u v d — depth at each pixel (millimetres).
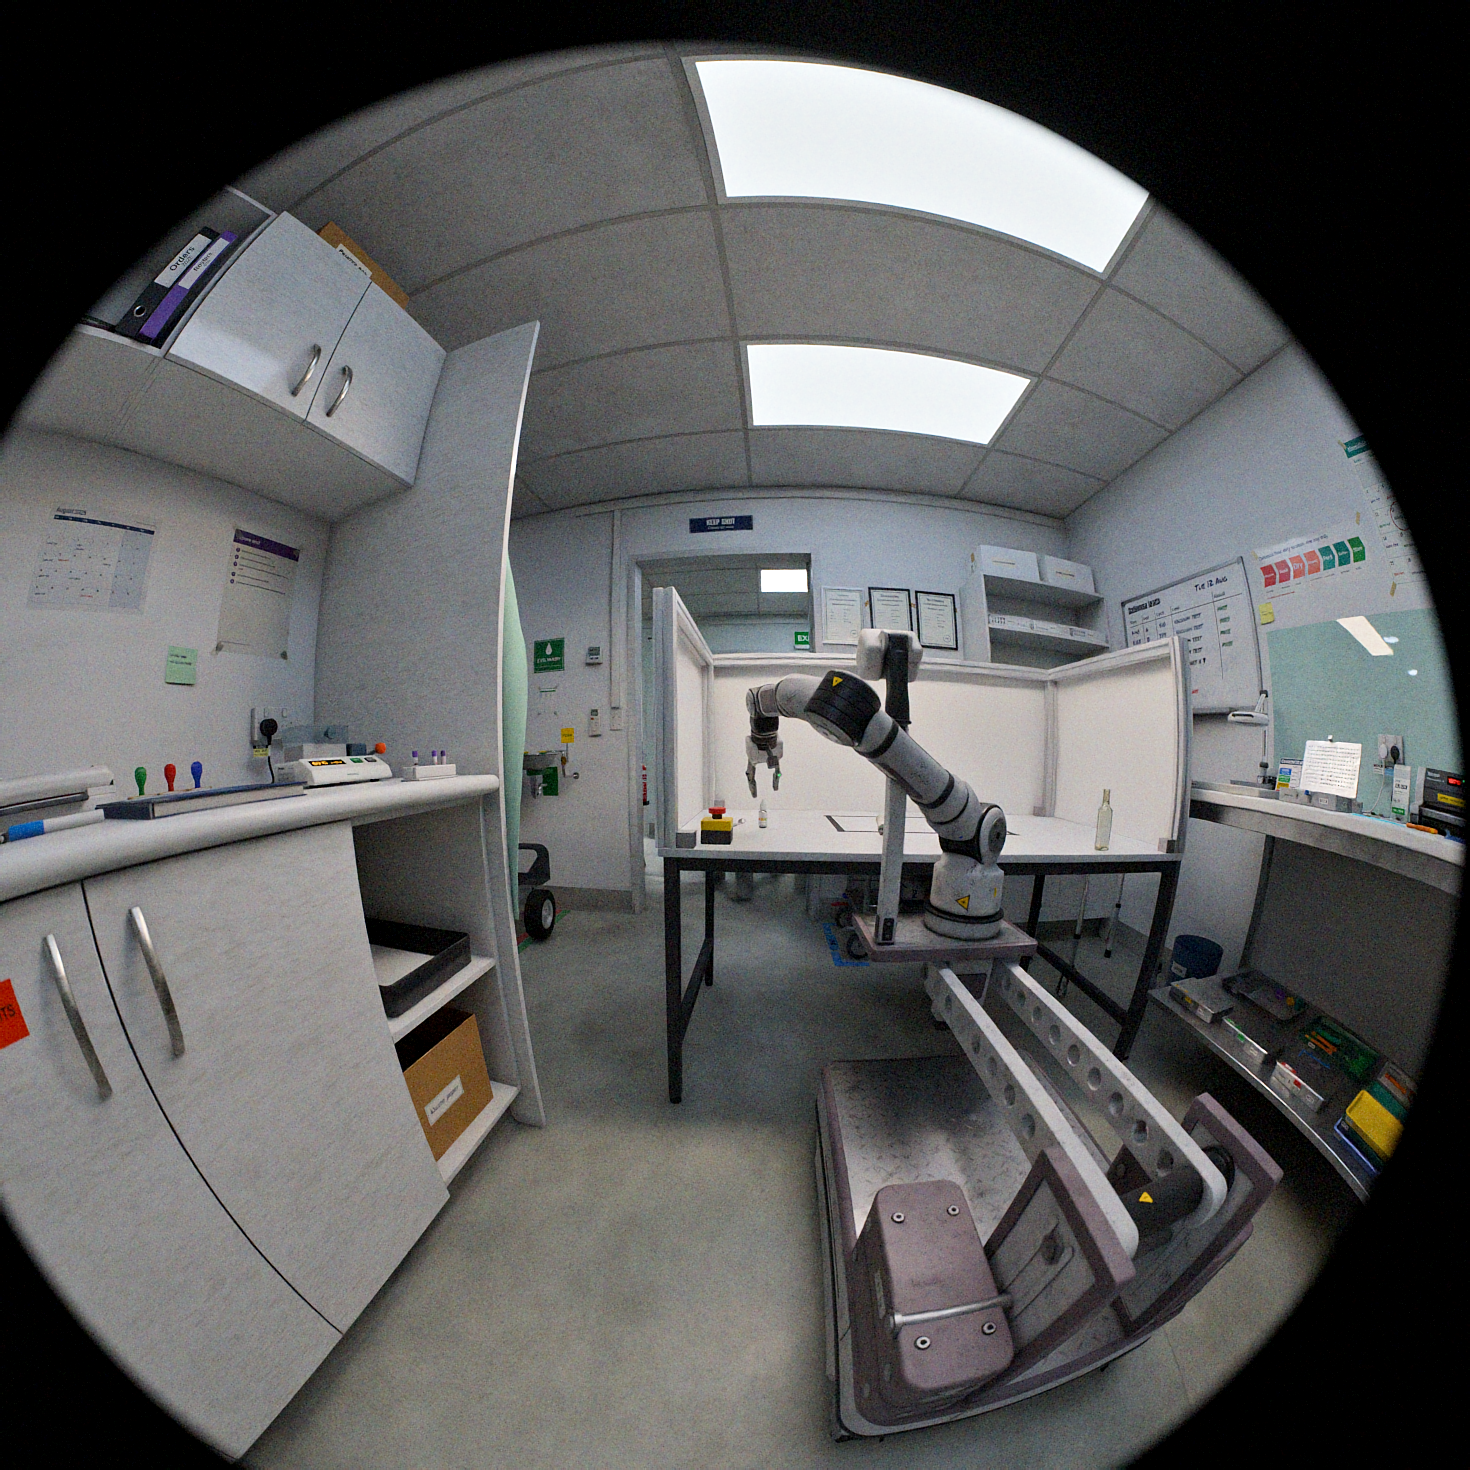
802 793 1664
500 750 869
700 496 2241
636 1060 1312
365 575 866
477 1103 854
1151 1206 178
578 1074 1232
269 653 780
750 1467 195
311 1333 222
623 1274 596
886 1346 234
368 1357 290
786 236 575
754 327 1012
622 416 1565
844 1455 189
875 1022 1458
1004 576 1778
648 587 3931
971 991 769
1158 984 1273
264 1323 168
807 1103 1090
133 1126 156
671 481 2160
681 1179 850
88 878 172
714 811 1044
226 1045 302
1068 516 1791
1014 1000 675
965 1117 683
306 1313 238
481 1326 435
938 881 814
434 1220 640
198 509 473
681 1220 734
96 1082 128
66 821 183
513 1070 960
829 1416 273
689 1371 391
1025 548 1960
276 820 389
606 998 1697
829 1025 1469
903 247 518
